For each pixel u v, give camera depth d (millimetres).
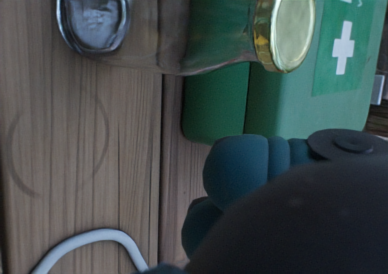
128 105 326
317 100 364
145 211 367
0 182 263
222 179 70
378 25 449
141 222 365
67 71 279
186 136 379
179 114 376
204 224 81
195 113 365
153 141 357
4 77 247
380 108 3522
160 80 348
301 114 344
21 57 252
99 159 315
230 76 340
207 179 73
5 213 267
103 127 312
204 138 366
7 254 275
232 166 69
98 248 332
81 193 308
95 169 314
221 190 70
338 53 378
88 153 306
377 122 3526
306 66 333
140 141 345
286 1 195
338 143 71
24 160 267
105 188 325
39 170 277
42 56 263
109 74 306
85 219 316
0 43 241
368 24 423
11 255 275
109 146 320
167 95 360
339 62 384
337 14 359
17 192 268
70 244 300
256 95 329
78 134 296
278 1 188
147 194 364
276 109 321
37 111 268
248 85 333
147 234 375
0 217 271
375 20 438
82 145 300
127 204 348
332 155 68
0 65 244
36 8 253
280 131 324
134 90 328
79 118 293
